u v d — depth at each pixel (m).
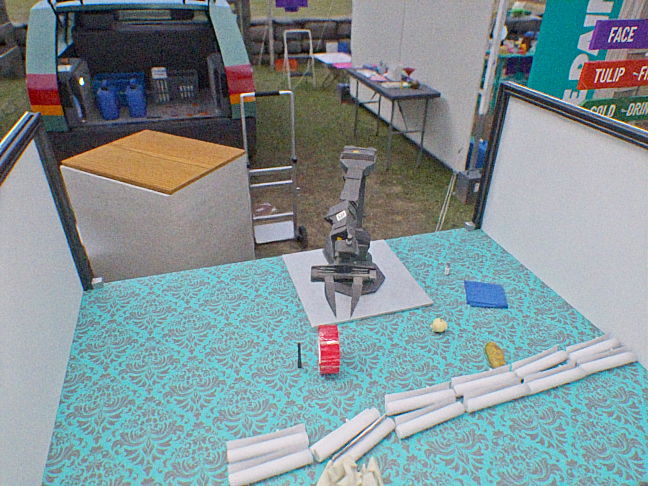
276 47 8.560
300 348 1.188
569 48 1.943
